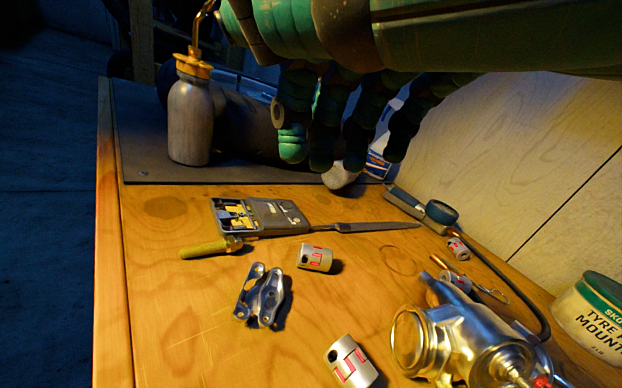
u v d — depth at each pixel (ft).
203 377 0.524
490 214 1.819
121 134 1.210
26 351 2.371
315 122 0.370
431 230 1.735
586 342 1.172
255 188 1.296
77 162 4.917
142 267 0.683
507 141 1.700
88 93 7.864
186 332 0.585
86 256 3.376
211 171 1.236
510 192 1.713
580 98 1.415
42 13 12.638
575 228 1.480
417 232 1.612
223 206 0.996
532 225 1.636
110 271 0.640
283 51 0.188
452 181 2.009
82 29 13.739
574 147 1.452
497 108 1.727
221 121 1.316
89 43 13.310
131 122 1.360
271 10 0.164
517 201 1.687
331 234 1.195
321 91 0.345
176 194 1.008
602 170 1.376
